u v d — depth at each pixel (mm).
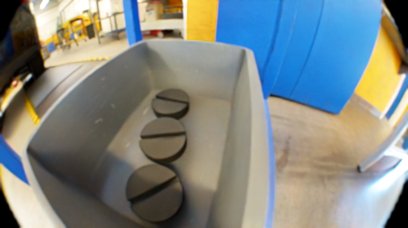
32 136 71
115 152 250
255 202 64
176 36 1465
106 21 1815
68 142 146
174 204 167
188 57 316
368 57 223
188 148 274
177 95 348
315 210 235
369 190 176
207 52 296
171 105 320
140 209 154
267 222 160
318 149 400
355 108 656
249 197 67
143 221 161
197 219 174
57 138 122
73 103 152
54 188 66
